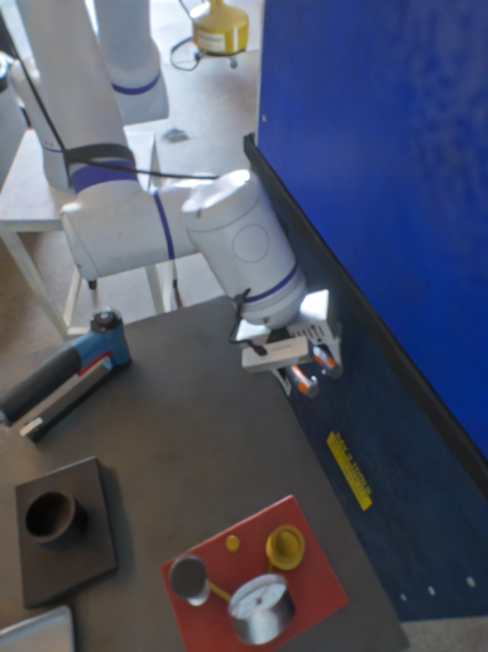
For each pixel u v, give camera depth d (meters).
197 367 0.767
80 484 0.606
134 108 1.121
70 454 0.674
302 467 0.669
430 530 0.559
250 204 0.463
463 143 0.333
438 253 0.392
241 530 0.589
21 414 0.605
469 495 0.460
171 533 0.613
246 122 2.843
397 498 0.618
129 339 0.799
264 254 0.489
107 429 0.698
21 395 0.596
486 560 0.469
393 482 0.614
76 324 1.887
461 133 0.332
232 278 0.506
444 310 0.407
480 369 0.387
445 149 0.350
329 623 0.558
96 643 0.543
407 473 0.569
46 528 0.560
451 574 0.545
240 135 2.756
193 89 3.068
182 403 0.727
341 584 0.582
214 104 2.961
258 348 0.526
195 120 2.843
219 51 3.122
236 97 3.019
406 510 0.604
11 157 2.088
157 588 0.575
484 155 0.319
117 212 0.548
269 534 0.587
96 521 0.579
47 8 0.531
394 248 0.449
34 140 1.378
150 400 0.729
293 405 0.956
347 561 0.598
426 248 0.404
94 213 0.544
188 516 0.626
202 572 0.431
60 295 1.978
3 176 2.128
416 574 0.638
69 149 0.543
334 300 0.612
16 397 0.593
